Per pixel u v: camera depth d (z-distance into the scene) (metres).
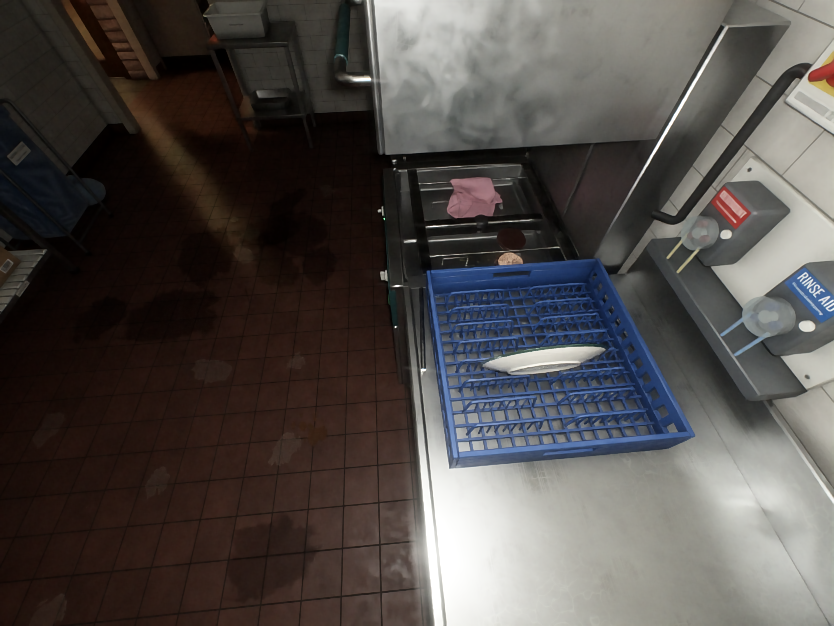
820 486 0.619
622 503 0.734
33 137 2.548
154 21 3.858
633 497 0.740
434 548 0.681
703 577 0.661
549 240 1.299
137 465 1.606
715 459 0.782
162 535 1.446
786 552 0.682
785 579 0.658
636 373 0.869
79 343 1.989
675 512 0.724
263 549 1.414
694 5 0.578
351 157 3.057
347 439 1.662
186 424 1.713
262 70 3.004
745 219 0.669
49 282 2.258
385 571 1.368
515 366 0.728
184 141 3.244
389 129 0.702
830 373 0.614
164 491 1.542
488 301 1.034
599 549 0.689
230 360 1.914
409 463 1.597
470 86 0.650
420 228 1.236
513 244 1.284
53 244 2.463
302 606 1.310
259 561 1.391
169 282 2.246
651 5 0.574
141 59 3.876
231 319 2.073
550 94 0.673
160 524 1.469
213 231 2.522
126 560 1.399
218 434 1.683
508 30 0.585
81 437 1.683
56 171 2.245
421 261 1.143
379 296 2.160
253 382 1.838
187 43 4.039
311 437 1.669
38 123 2.593
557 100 0.683
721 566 0.671
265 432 1.686
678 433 0.719
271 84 3.095
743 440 0.755
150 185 2.854
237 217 2.609
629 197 0.886
